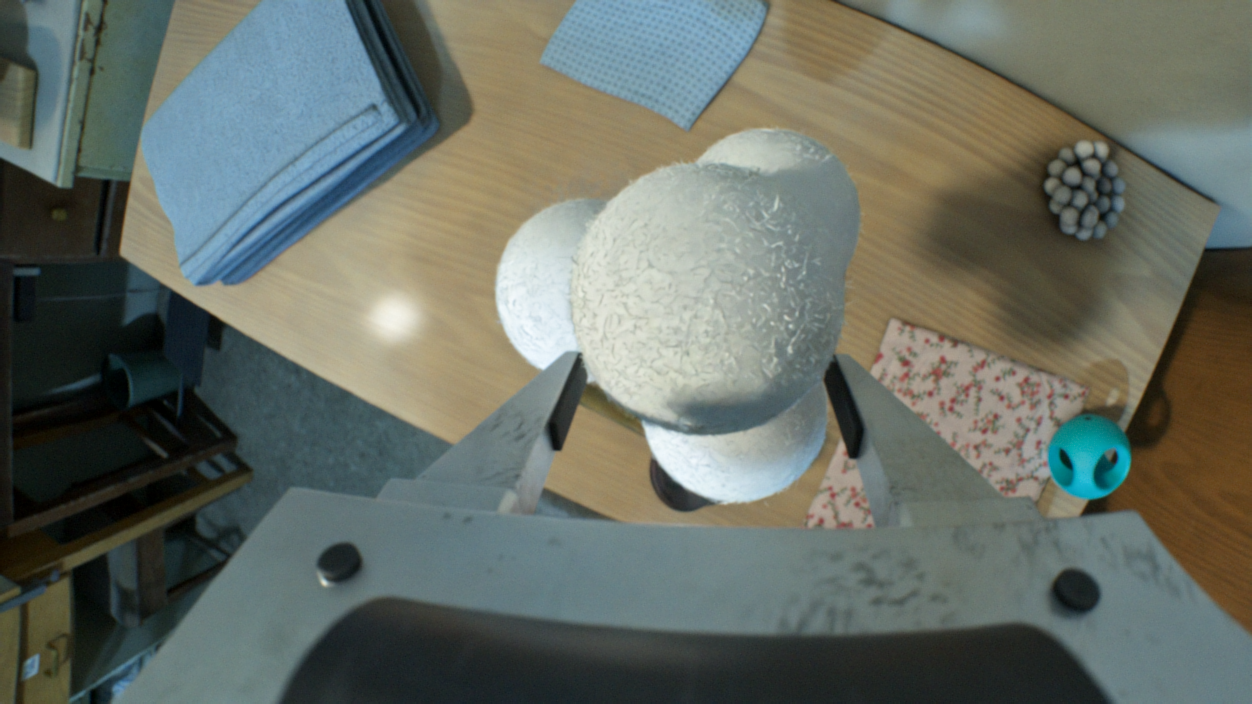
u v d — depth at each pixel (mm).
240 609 54
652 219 104
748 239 99
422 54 412
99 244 872
